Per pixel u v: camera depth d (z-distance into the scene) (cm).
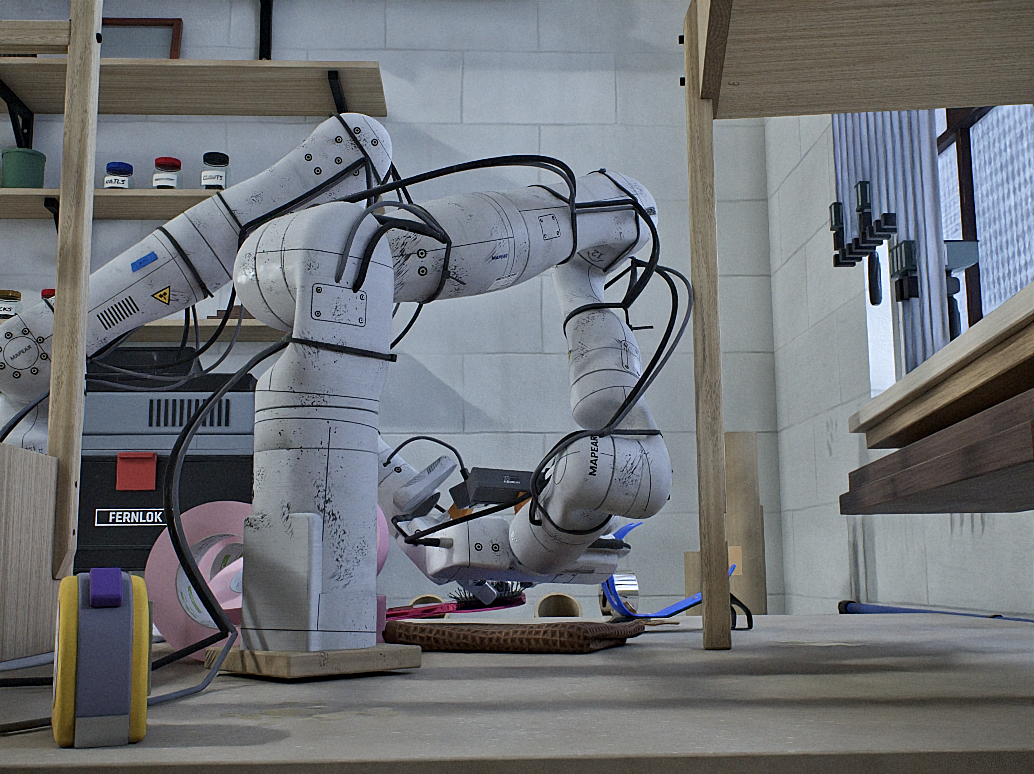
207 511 97.6
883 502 94.5
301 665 78.8
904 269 211.6
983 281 221.3
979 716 58.8
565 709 63.3
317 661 79.7
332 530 83.4
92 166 113.8
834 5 95.7
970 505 99.8
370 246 87.3
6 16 338.5
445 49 343.1
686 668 87.8
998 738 51.4
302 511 83.1
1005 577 191.2
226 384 88.7
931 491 79.8
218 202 130.4
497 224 102.8
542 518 110.8
